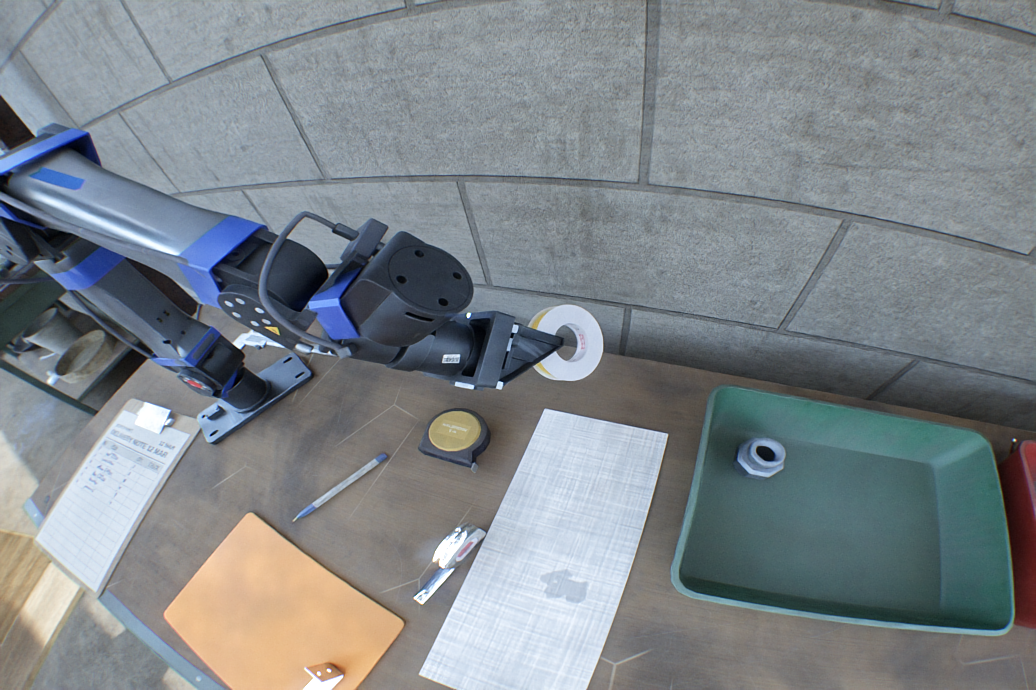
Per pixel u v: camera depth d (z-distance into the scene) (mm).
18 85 395
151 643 294
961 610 231
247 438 478
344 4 260
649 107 295
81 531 385
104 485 435
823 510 342
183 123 436
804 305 433
